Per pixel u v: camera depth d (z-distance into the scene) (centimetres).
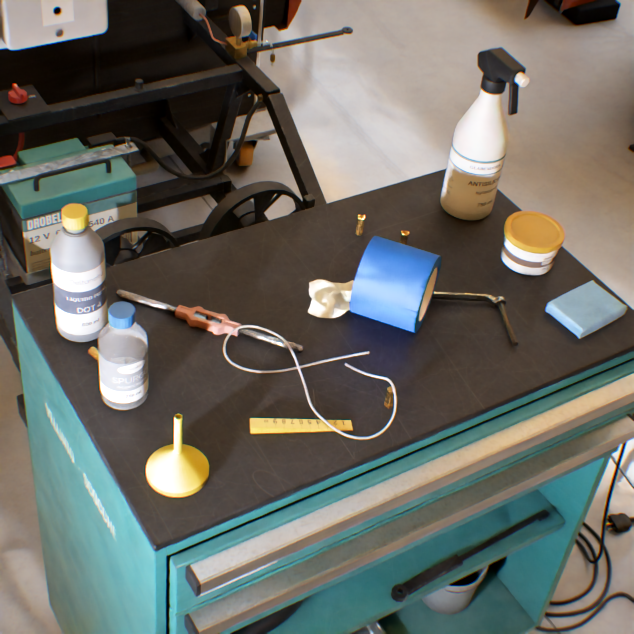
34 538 229.7
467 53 399.6
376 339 152.6
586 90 387.4
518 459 156.1
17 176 215.5
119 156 224.7
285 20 330.2
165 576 129.3
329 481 135.4
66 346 146.3
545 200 335.9
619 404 154.5
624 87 391.4
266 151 342.1
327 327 153.5
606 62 403.8
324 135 351.6
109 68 260.8
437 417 142.7
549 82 389.3
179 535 125.7
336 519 133.6
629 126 372.1
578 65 400.3
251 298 156.6
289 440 137.6
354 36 401.5
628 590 233.2
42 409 156.7
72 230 136.8
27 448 247.1
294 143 233.1
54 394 146.8
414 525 146.5
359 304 150.3
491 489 152.3
